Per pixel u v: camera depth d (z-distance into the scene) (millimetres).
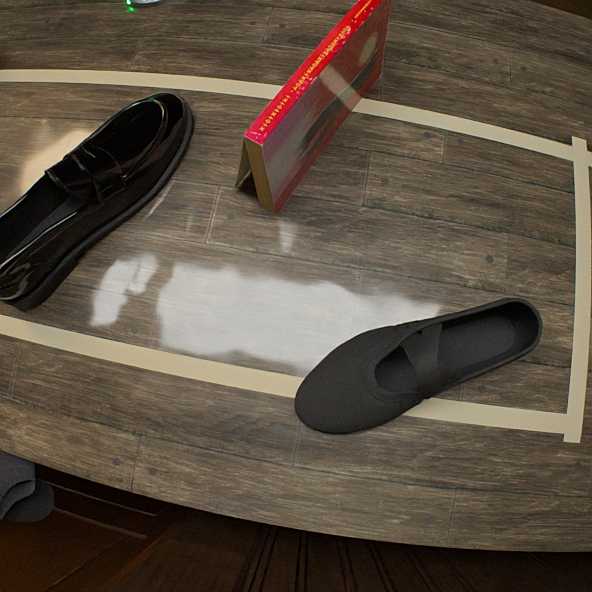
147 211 495
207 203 495
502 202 493
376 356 417
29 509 485
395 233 485
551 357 454
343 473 432
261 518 423
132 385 453
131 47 549
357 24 383
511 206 492
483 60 538
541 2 1507
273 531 647
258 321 466
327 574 499
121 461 436
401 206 492
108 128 457
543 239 483
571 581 512
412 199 494
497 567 575
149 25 557
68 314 470
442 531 417
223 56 541
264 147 363
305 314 468
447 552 640
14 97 537
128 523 728
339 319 466
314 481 431
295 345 461
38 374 456
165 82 533
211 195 497
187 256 482
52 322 468
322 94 407
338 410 418
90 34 557
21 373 456
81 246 467
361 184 498
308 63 373
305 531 675
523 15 558
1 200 502
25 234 458
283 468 434
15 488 436
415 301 469
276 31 549
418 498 425
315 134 456
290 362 457
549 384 448
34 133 523
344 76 429
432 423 442
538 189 496
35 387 452
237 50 542
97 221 460
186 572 416
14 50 558
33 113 530
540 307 466
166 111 476
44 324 468
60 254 451
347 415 416
